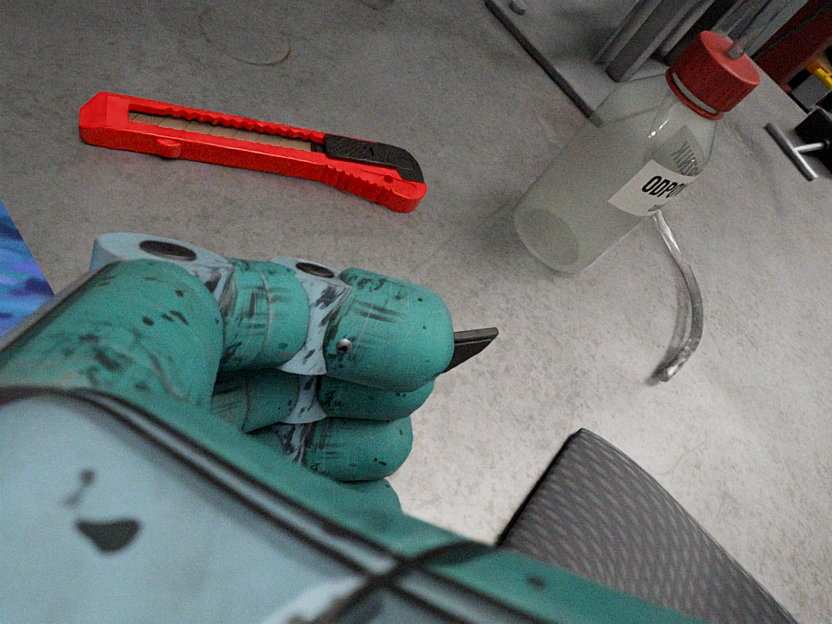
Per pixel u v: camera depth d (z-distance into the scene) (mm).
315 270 87
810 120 630
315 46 336
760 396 345
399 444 121
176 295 55
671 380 317
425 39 395
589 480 235
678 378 320
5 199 207
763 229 472
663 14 432
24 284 191
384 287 88
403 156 298
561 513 220
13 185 211
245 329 72
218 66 292
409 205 288
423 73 371
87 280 54
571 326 304
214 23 308
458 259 293
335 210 274
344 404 107
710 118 245
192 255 69
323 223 267
